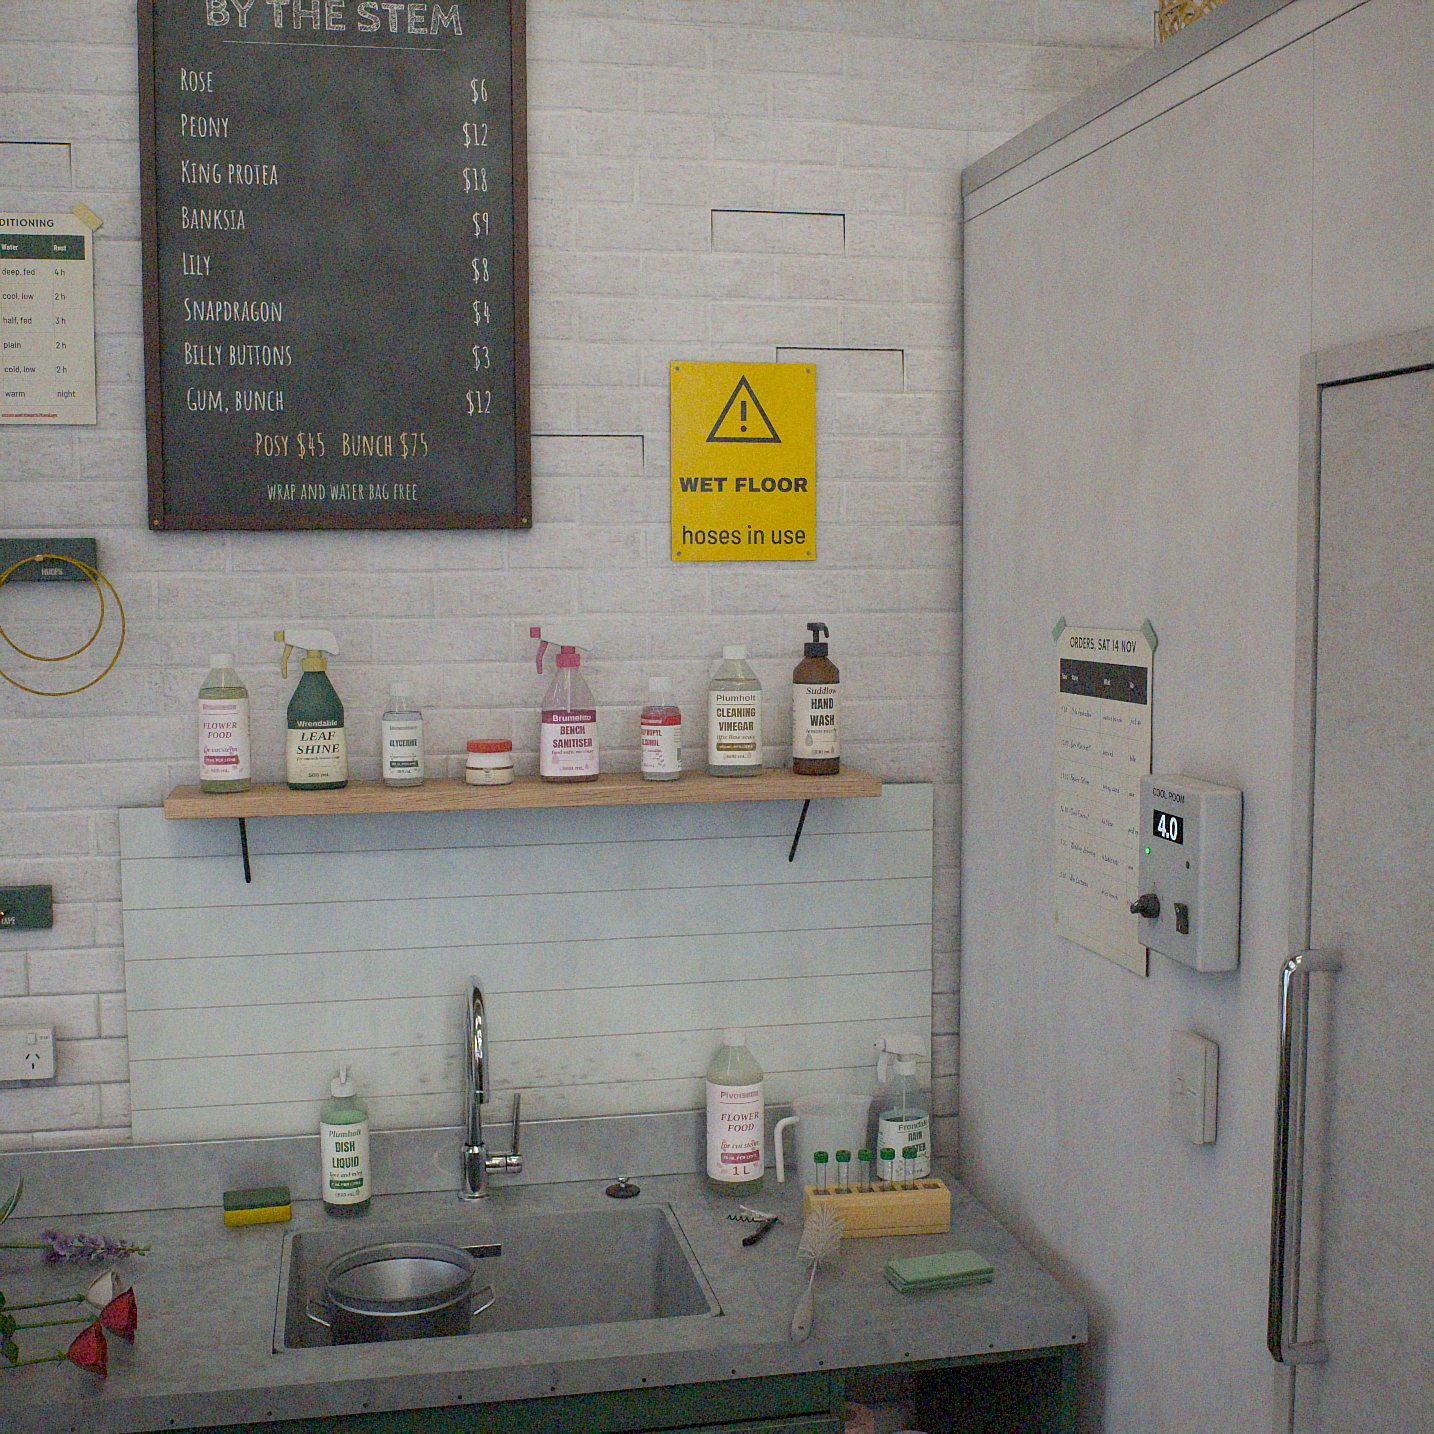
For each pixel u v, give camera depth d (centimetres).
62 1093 260.5
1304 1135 179.7
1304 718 177.5
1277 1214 173.5
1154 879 203.5
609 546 269.9
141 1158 261.1
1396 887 162.6
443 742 267.5
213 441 256.2
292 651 261.9
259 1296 231.0
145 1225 256.0
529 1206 264.1
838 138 271.8
